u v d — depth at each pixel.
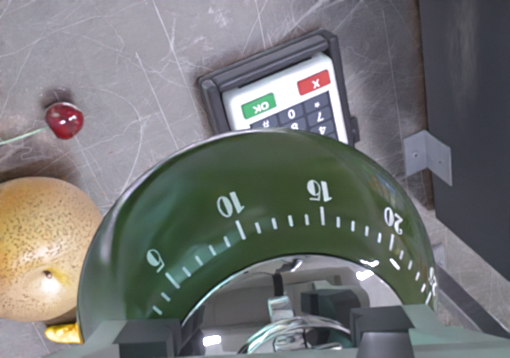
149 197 0.150
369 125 0.558
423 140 0.588
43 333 0.528
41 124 0.444
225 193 0.143
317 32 0.486
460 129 0.532
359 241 0.142
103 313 0.148
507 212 0.520
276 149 0.152
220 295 0.135
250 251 0.136
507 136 0.478
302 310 0.136
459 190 0.574
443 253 0.673
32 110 0.437
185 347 0.137
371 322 0.122
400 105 0.561
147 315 0.139
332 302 0.138
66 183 0.435
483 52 0.463
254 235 0.137
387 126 0.566
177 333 0.132
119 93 0.455
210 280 0.136
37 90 0.432
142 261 0.142
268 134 0.156
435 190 0.614
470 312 0.613
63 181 0.437
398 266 0.146
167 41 0.451
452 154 0.559
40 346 0.533
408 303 0.147
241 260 0.136
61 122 0.425
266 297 0.135
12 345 0.521
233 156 0.150
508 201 0.512
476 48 0.468
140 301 0.140
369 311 0.129
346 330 0.136
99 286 0.150
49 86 0.434
